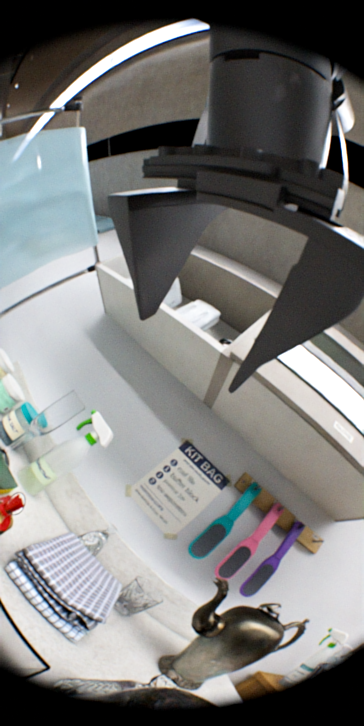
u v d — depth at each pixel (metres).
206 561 0.351
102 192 1.824
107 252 1.314
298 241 0.864
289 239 0.898
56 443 0.532
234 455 0.529
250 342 0.433
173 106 0.662
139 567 0.330
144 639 0.138
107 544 0.363
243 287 0.672
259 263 1.146
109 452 0.529
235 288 0.702
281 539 0.367
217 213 0.117
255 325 0.499
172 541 0.388
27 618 0.065
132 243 0.094
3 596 0.073
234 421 0.546
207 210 0.109
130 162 1.287
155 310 0.136
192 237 0.116
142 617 0.215
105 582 0.198
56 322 0.848
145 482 0.482
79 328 0.823
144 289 0.117
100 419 0.472
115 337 0.792
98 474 0.489
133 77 0.495
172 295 0.736
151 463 0.516
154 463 0.516
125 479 0.486
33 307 0.925
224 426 0.583
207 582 0.312
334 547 0.310
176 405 0.624
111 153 1.268
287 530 0.372
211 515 0.429
